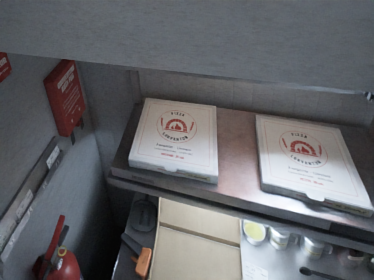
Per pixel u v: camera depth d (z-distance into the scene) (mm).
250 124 1027
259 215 796
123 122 1399
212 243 1083
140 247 1069
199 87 1155
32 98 990
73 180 1294
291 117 1077
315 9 442
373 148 888
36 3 626
